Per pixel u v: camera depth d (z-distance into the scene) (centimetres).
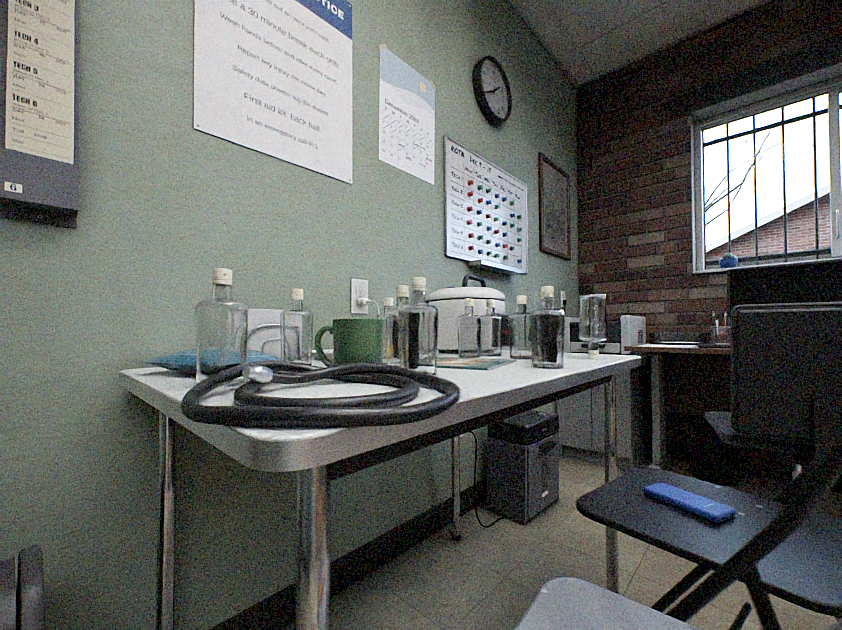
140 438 77.8
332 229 113.8
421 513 141.2
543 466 160.9
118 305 75.5
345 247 117.2
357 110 121.6
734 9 204.2
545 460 162.4
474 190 169.1
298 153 105.3
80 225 71.5
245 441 27.6
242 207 94.0
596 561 127.1
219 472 89.1
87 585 71.4
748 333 115.2
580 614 46.0
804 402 109.7
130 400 76.7
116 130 75.7
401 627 99.3
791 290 176.9
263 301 97.6
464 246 162.7
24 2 64.7
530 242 212.5
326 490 34.4
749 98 209.4
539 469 158.2
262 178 97.9
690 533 64.1
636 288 241.9
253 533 94.8
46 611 67.3
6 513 63.9
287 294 102.6
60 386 69.1
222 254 90.3
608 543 102.7
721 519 67.2
